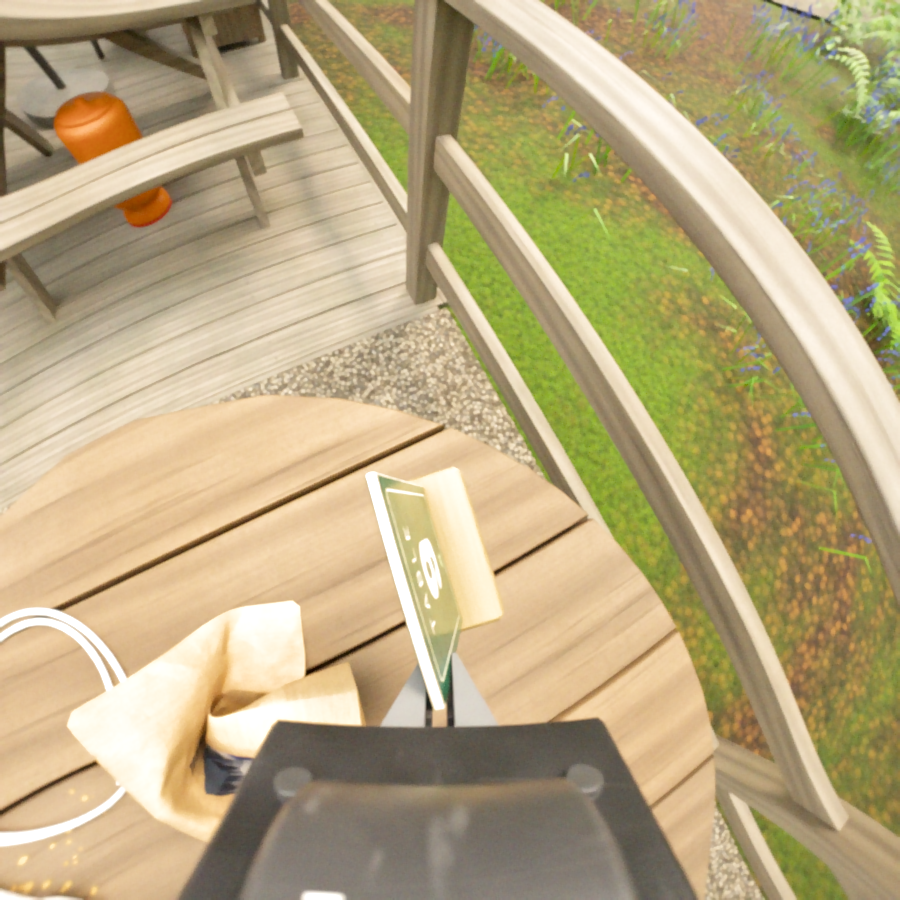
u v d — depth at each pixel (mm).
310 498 317
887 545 284
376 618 297
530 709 291
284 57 1654
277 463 321
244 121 1051
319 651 284
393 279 1454
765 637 572
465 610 183
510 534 330
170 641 268
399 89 847
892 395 315
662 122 382
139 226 1384
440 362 1379
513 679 296
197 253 1384
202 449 316
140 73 1713
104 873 206
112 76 1685
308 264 1428
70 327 1228
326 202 1529
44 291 1186
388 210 1554
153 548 287
